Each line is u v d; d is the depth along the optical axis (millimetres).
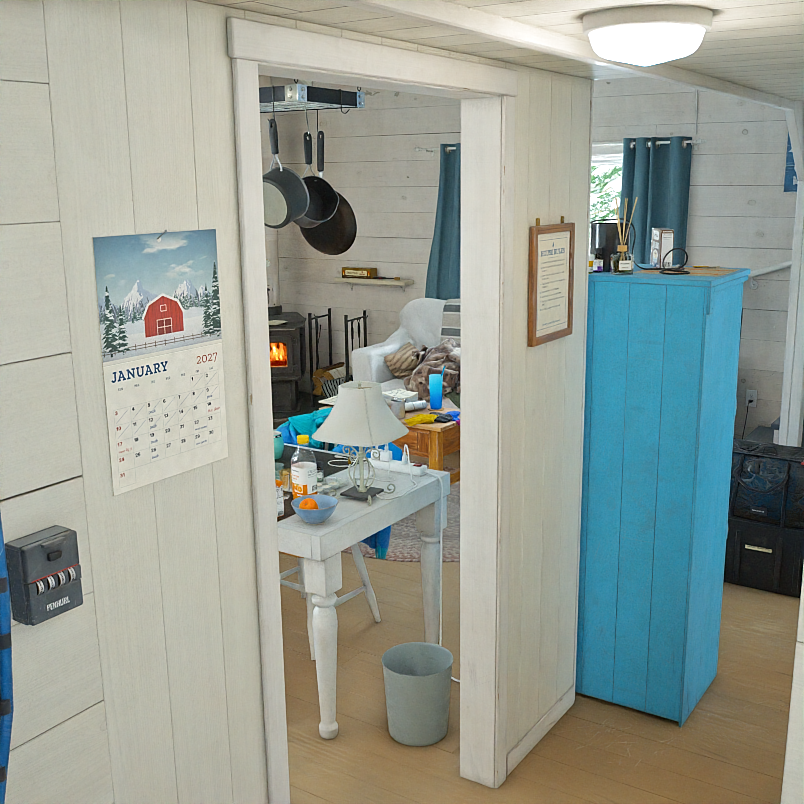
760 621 4090
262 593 1923
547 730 3286
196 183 1667
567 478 3198
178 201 1637
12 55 1345
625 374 3167
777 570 4317
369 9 1525
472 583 2878
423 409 5790
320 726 3265
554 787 2990
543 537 3088
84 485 1539
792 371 4455
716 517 3371
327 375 7839
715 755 3142
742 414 6485
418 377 6567
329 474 3678
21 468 1437
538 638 3149
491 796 2950
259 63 1760
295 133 8066
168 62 1583
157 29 1555
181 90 1613
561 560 3236
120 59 1501
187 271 1669
